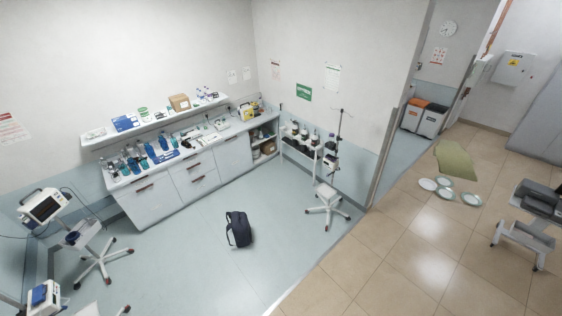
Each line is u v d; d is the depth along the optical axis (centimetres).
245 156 350.1
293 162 387.4
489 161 379.2
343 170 298.9
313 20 235.2
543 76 367.4
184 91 290.8
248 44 323.2
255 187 347.4
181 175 286.2
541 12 340.4
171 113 267.3
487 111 446.1
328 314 208.4
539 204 210.2
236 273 242.0
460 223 282.7
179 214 309.3
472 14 337.4
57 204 194.9
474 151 403.1
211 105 326.1
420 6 160.1
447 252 252.6
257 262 251.3
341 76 238.3
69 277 242.1
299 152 334.6
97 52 216.2
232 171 345.2
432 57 401.6
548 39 346.5
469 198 314.3
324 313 209.2
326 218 283.2
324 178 339.2
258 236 278.0
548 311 201.6
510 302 209.4
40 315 132.1
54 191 192.1
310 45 252.5
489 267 236.9
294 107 322.3
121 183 236.4
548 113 341.7
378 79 208.2
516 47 377.7
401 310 208.6
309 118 307.3
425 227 280.1
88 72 218.1
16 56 181.9
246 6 296.6
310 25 240.9
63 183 243.7
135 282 236.7
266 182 355.7
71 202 257.0
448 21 360.3
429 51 401.7
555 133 344.7
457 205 306.0
